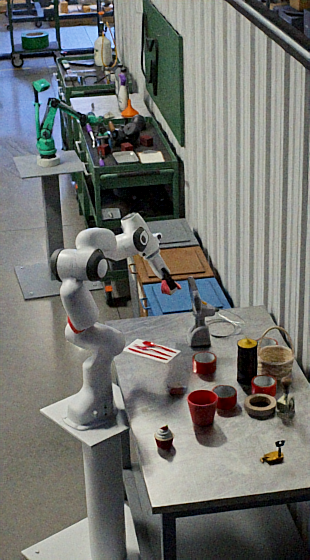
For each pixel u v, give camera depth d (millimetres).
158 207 6690
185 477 3510
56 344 6224
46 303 6711
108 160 6468
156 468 3561
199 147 5917
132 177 6349
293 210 4114
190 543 4305
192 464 3574
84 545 4572
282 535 4329
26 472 5089
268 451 3627
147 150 6575
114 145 6714
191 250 5822
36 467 5123
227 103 5086
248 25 4440
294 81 3901
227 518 4441
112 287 6888
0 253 7439
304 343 4145
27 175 6498
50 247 6874
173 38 6152
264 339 4248
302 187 3892
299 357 4197
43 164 6619
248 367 3990
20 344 6238
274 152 4293
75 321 3916
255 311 4565
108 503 4299
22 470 5105
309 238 3908
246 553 4237
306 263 4006
